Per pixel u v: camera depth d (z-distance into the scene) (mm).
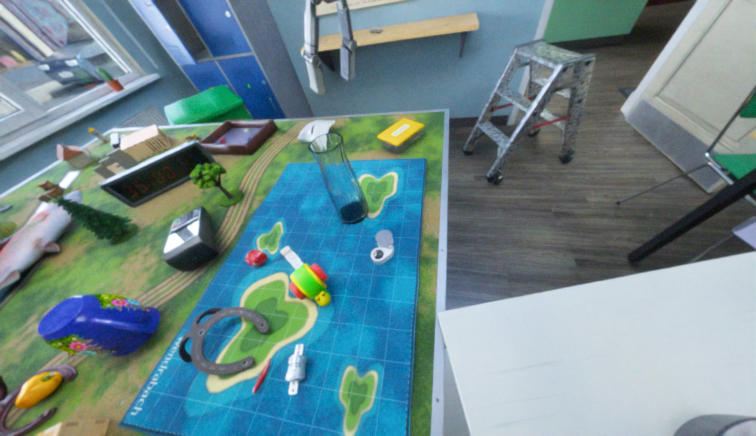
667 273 354
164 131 1099
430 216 524
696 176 1483
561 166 1768
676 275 350
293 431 317
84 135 1629
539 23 1601
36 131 1425
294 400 341
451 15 1661
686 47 1517
